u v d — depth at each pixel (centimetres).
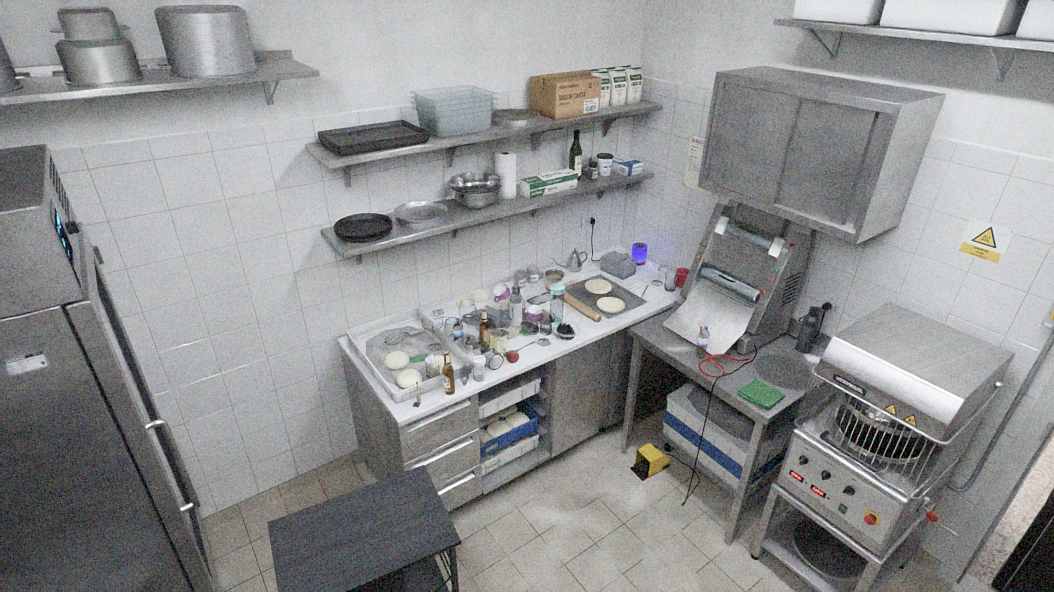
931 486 215.8
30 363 155.5
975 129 216.0
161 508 196.0
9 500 166.3
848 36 242.9
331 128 248.5
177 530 203.0
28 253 145.5
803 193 243.4
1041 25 172.3
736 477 298.4
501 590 268.8
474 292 323.2
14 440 160.8
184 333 246.9
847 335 226.7
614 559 283.6
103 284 210.3
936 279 240.9
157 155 214.6
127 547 194.1
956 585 273.9
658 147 345.2
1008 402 231.9
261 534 293.3
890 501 216.2
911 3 197.7
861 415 222.4
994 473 242.4
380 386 258.6
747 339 277.5
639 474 329.0
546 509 309.0
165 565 205.6
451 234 308.2
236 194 236.6
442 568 278.2
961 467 253.9
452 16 260.6
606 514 306.7
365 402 280.1
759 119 247.7
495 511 307.5
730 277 295.1
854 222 231.1
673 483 325.6
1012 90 204.1
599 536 294.9
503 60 285.3
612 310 314.1
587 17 304.5
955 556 266.0
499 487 321.7
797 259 272.0
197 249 236.3
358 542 201.5
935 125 226.2
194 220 231.2
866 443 228.1
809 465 241.8
